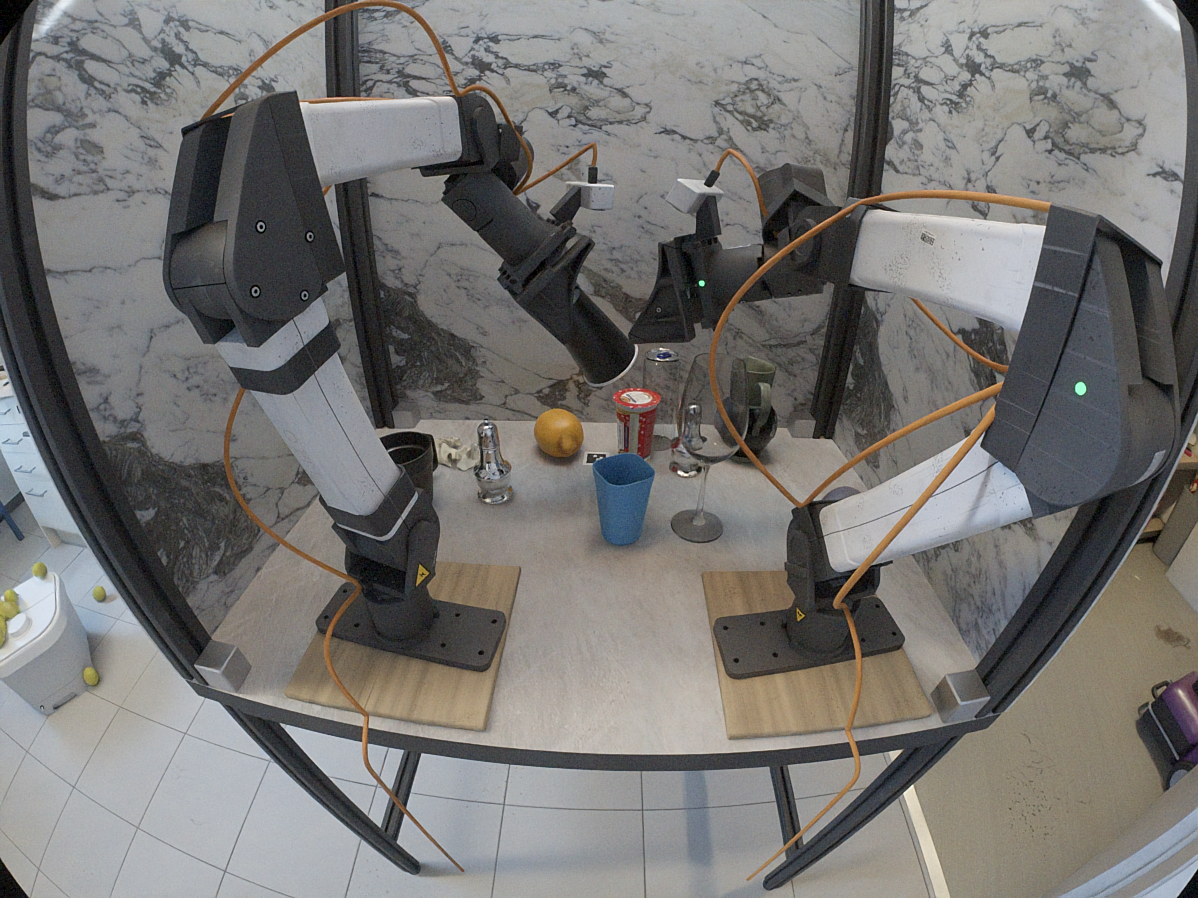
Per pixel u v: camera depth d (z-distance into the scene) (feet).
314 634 1.474
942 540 0.856
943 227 0.739
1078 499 0.485
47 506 4.503
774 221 1.337
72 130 0.655
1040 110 0.925
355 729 1.219
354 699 1.152
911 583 1.702
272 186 0.644
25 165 0.496
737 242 2.314
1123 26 0.486
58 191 0.681
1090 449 0.463
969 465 0.749
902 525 0.752
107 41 0.632
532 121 2.040
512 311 2.548
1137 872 0.934
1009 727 3.380
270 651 1.386
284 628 1.480
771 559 1.862
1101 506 0.820
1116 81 0.604
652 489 2.287
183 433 1.308
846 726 1.132
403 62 1.865
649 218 2.275
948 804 2.895
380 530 1.176
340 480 1.054
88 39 0.562
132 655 3.821
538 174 2.176
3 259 0.513
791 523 1.389
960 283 0.727
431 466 2.063
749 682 1.343
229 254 0.617
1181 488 4.956
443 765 3.460
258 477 1.726
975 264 0.683
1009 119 1.072
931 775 3.161
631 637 1.542
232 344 0.779
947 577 1.578
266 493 1.779
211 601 1.415
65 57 0.517
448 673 1.361
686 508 2.159
